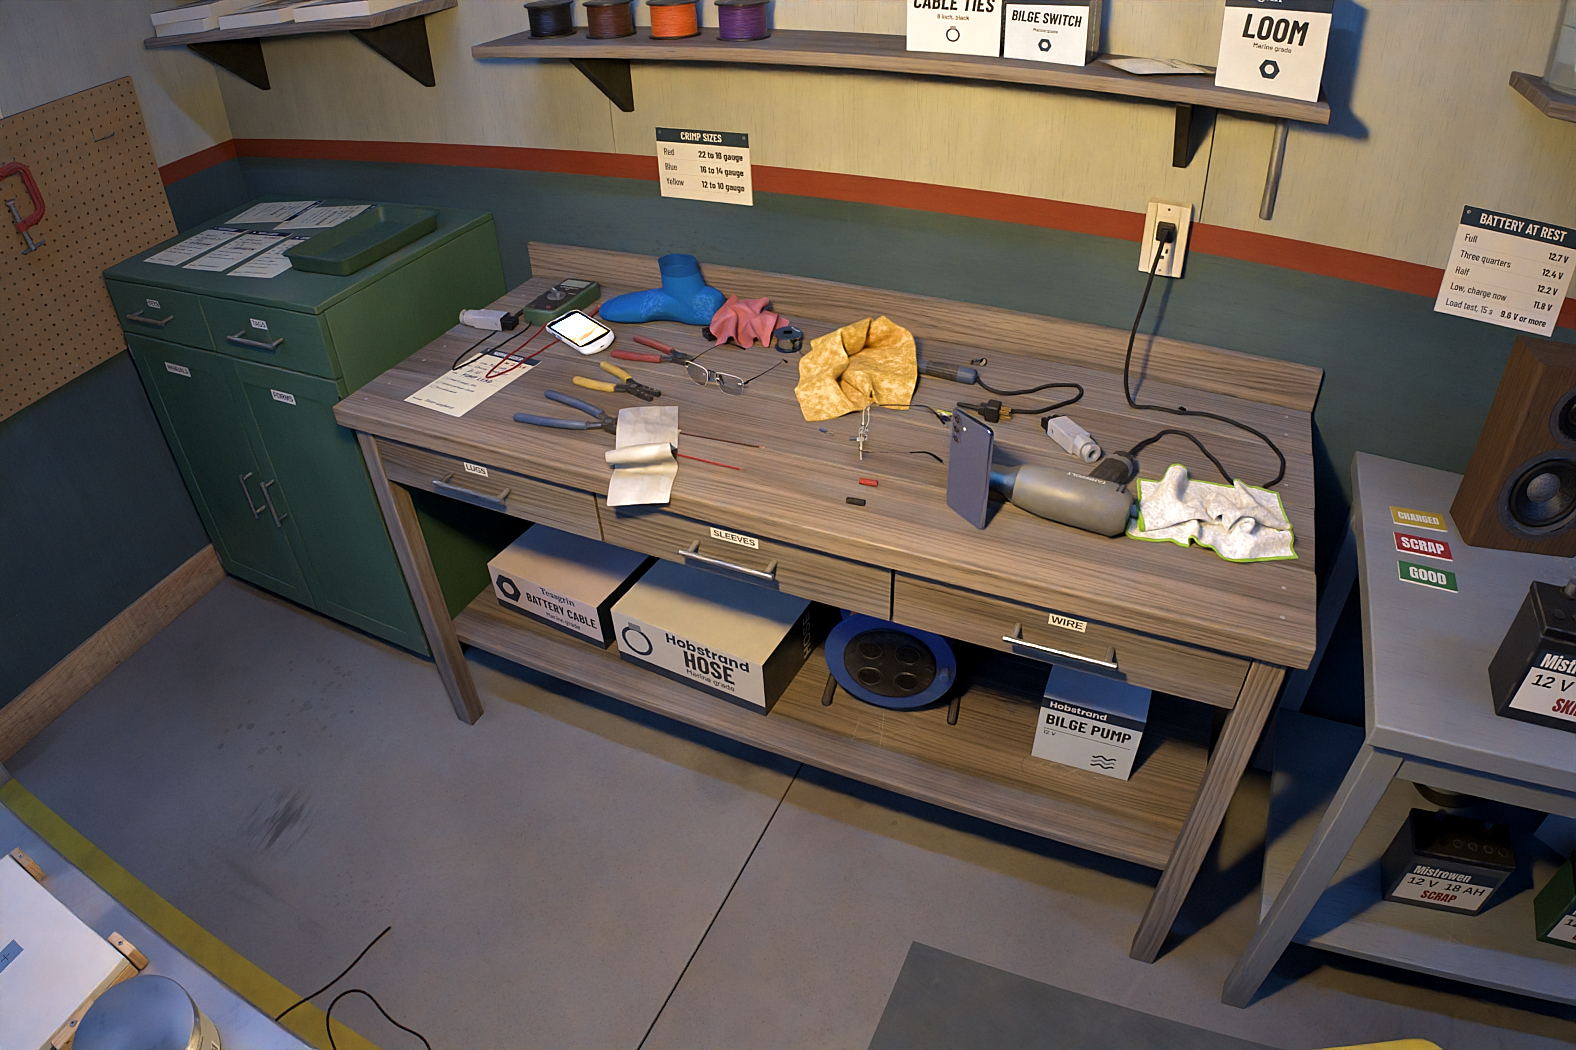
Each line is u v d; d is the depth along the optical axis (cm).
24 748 197.4
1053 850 179.7
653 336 178.6
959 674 183.7
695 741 205.2
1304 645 107.9
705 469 141.5
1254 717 118.8
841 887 174.9
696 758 201.3
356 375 176.8
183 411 205.7
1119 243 152.2
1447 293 132.8
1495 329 132.3
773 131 166.1
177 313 184.6
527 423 153.7
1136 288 155.3
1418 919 139.6
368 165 209.3
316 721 208.9
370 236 191.9
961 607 129.3
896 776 166.3
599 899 173.0
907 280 172.1
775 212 175.1
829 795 192.8
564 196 192.2
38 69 170.6
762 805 191.0
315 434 185.5
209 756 199.0
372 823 186.1
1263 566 120.2
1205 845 135.7
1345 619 172.0
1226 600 115.1
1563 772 96.2
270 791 191.7
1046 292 162.4
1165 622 114.2
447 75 186.6
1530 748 99.0
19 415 186.5
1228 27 113.6
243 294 171.0
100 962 81.0
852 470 140.5
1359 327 142.3
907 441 146.7
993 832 183.9
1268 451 142.6
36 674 200.5
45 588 200.1
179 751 199.7
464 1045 147.8
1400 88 120.6
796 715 178.6
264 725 207.4
